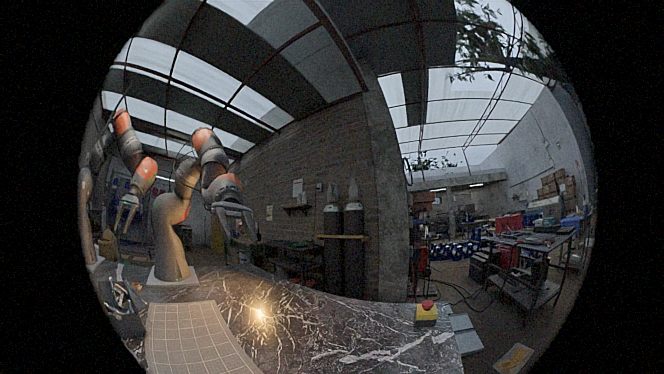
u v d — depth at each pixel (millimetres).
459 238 4790
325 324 320
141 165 174
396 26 1113
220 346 114
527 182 2172
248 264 858
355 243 1384
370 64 2033
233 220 3722
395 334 238
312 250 1894
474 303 780
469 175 5142
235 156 3623
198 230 3573
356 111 1962
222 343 127
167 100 794
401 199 1370
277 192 2484
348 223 1451
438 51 1389
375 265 1453
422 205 1777
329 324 321
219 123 2127
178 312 128
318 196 2006
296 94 1931
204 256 2606
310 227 1977
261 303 395
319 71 2463
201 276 437
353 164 1829
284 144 2674
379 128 1621
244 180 3368
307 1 370
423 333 207
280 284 616
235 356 107
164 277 209
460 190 7453
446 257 2690
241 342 163
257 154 3240
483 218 6174
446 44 1110
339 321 338
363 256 1393
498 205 4793
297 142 2470
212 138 432
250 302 380
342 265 1507
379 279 1306
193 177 433
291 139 2590
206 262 2247
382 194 1479
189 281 321
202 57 604
